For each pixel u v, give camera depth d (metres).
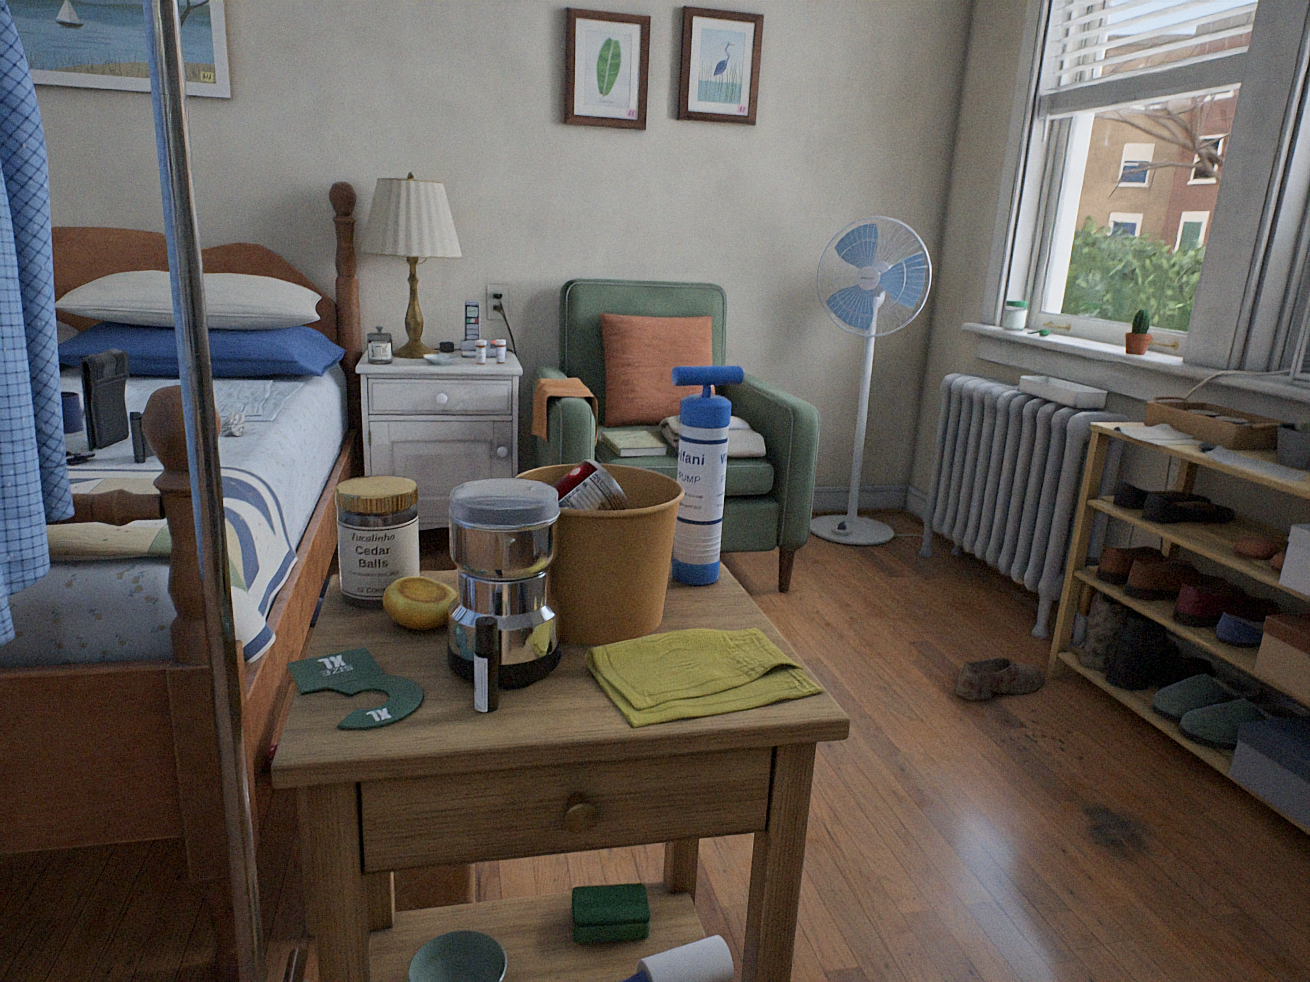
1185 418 1.977
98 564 1.139
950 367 3.291
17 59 0.858
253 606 1.243
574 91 2.886
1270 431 1.875
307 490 2.023
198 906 1.387
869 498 3.556
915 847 1.605
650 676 0.824
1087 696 2.183
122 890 1.412
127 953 1.293
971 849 1.607
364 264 2.916
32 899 1.384
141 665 1.110
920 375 3.472
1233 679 2.029
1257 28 2.006
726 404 1.000
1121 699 2.030
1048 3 2.721
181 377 0.738
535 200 2.978
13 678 1.075
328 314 2.866
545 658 0.807
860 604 2.669
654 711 0.766
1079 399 2.379
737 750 0.783
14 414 0.869
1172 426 2.015
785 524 2.615
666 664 0.848
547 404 2.566
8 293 0.851
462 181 2.911
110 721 1.115
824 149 3.143
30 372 0.924
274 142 2.761
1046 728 2.027
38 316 0.913
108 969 1.265
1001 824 1.681
